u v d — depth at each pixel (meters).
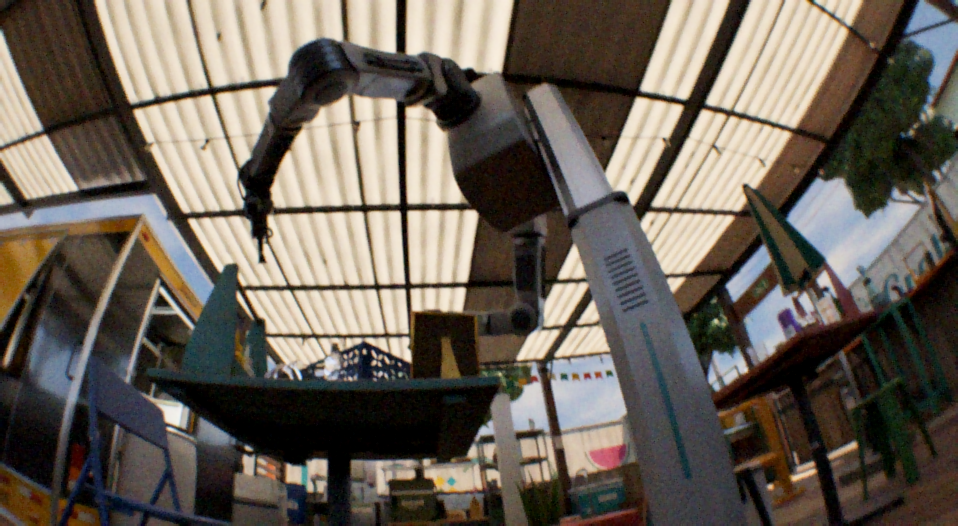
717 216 3.804
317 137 2.595
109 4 1.361
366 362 0.766
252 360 0.873
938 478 0.453
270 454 0.807
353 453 0.828
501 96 0.805
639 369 0.448
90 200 2.307
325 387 0.615
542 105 0.845
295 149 2.630
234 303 0.749
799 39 2.053
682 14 2.002
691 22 2.067
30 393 1.187
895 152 6.126
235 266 0.808
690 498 0.332
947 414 0.903
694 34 2.119
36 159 1.991
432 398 0.673
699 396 0.395
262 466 4.006
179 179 2.630
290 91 0.533
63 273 1.757
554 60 2.293
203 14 1.696
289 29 1.907
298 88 0.512
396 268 3.959
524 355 6.174
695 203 3.596
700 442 0.360
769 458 2.075
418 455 1.096
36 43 1.270
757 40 2.118
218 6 1.673
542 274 1.091
